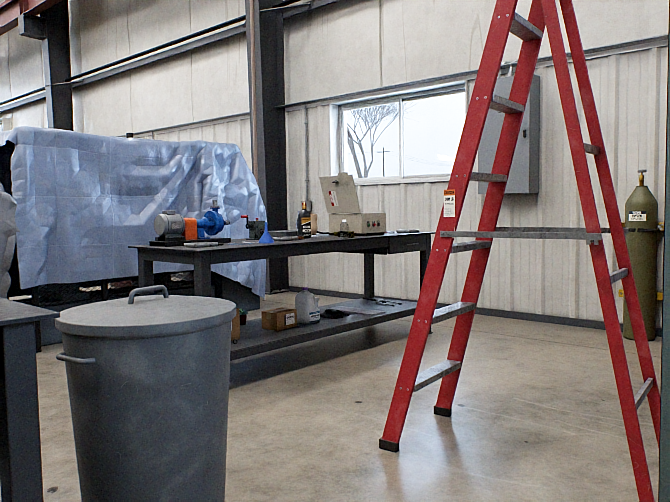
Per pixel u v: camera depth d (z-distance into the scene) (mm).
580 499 2193
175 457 1659
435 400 3329
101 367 1600
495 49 2335
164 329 1589
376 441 2763
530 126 5234
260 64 7269
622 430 2848
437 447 2684
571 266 5256
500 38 2322
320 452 2650
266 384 3681
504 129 2726
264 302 6861
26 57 13292
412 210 6383
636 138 4855
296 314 4202
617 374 2121
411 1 6379
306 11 7261
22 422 1334
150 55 9943
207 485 1746
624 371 2107
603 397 3334
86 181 4810
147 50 9534
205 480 1737
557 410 3137
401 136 6584
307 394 3472
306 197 7387
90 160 4839
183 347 1637
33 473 1355
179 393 1644
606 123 5004
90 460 1662
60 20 11480
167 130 9412
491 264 5797
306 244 3931
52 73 11404
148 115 10026
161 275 5698
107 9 10725
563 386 3545
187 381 1656
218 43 8697
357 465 2511
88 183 4825
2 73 14278
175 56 9450
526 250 5547
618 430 2849
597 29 5143
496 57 2333
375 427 2938
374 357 4294
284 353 4454
